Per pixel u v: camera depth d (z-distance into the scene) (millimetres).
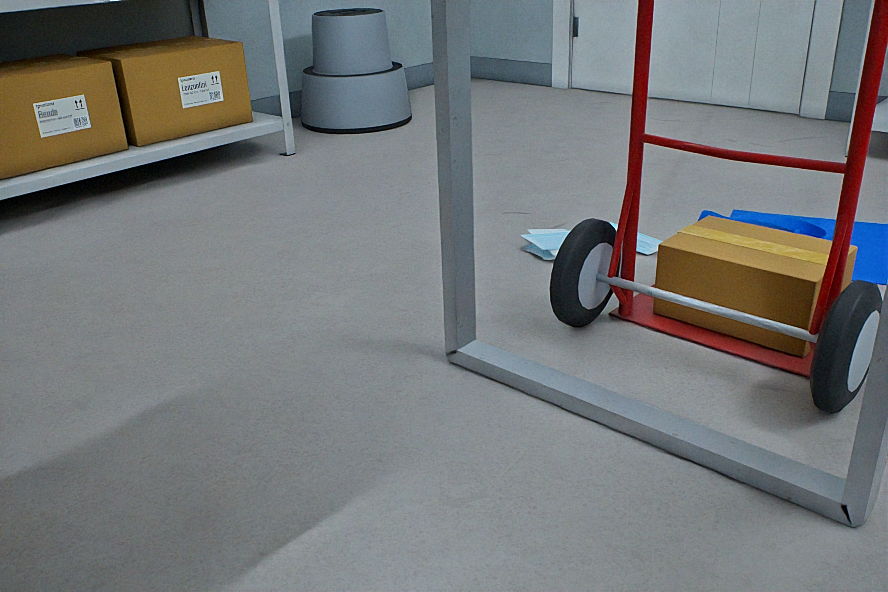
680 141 1314
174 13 2753
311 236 1989
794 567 936
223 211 2190
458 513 1042
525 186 2293
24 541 1025
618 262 1506
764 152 2519
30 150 2149
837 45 2774
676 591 910
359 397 1306
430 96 3513
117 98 2294
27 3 1988
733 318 1296
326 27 2871
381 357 1423
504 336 1478
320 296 1666
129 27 2652
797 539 977
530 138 2786
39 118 2146
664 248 1459
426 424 1229
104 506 1081
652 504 1044
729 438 1119
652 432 1151
